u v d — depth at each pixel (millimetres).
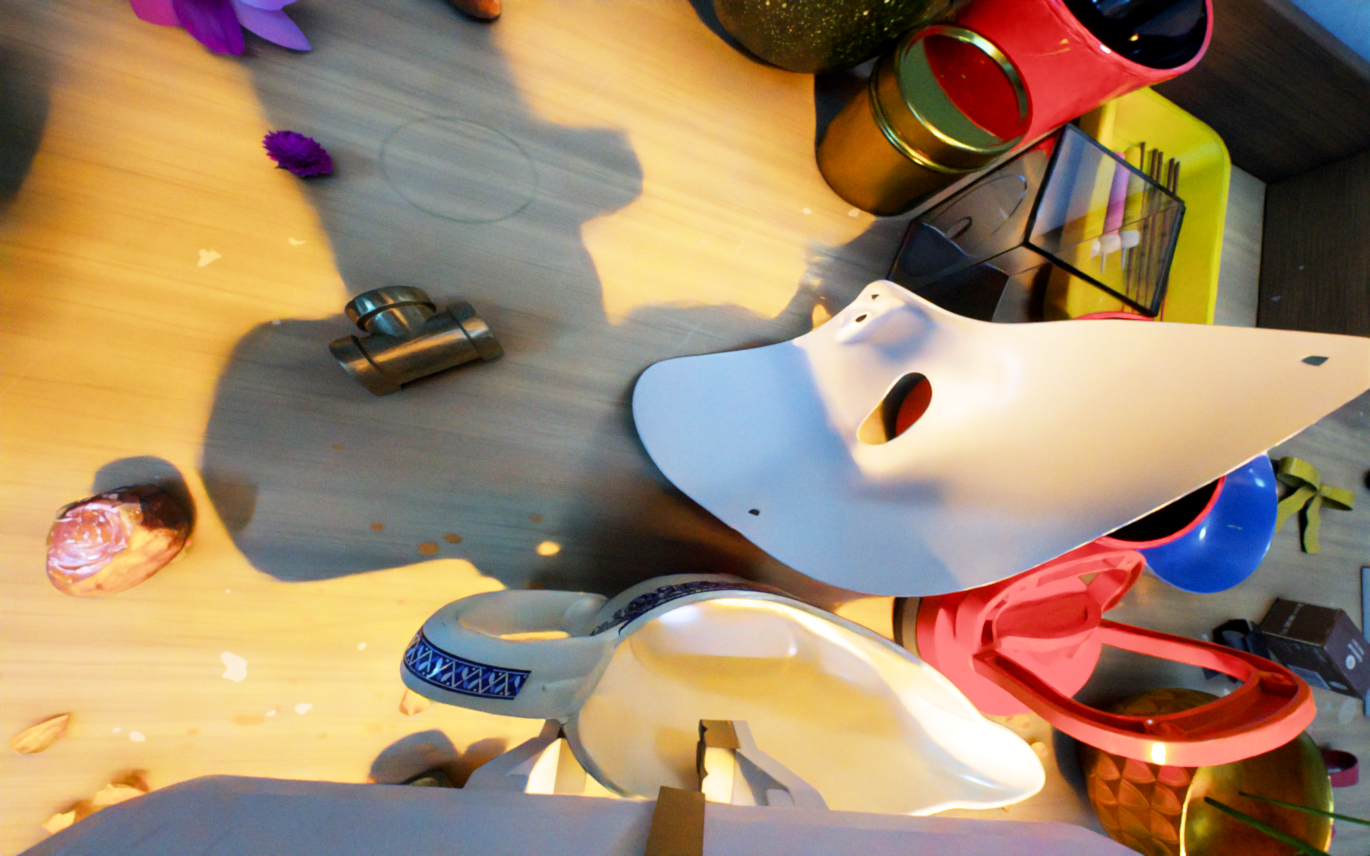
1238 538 263
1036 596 212
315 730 152
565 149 193
